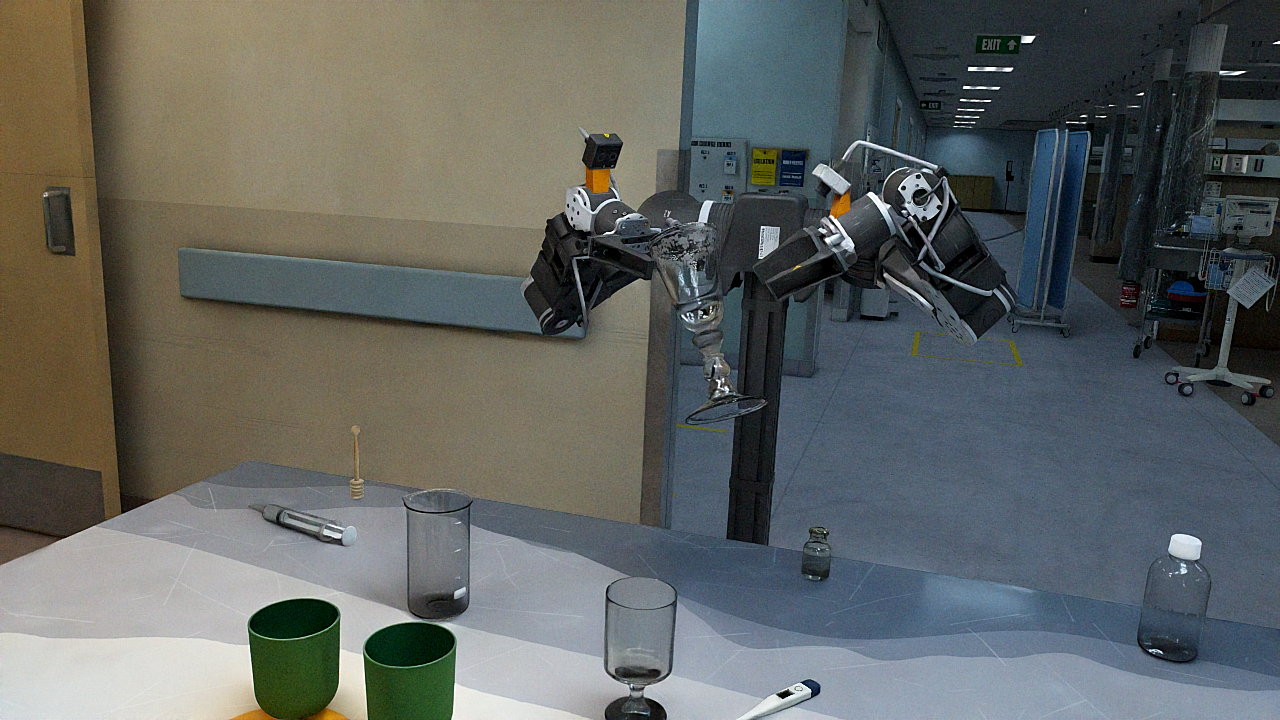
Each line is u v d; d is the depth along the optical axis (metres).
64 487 2.942
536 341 2.566
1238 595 2.982
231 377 2.904
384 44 2.534
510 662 0.968
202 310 2.889
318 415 2.832
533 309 1.427
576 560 1.217
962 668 0.996
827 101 5.390
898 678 0.971
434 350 2.668
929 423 4.830
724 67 5.529
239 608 1.052
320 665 0.841
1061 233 7.830
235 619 1.028
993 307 1.175
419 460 2.753
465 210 2.555
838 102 5.577
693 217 1.408
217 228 2.813
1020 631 1.082
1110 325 8.273
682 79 2.310
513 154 2.482
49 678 0.900
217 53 2.697
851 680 0.964
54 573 1.113
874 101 8.205
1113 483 4.018
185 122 2.776
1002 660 1.016
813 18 5.327
